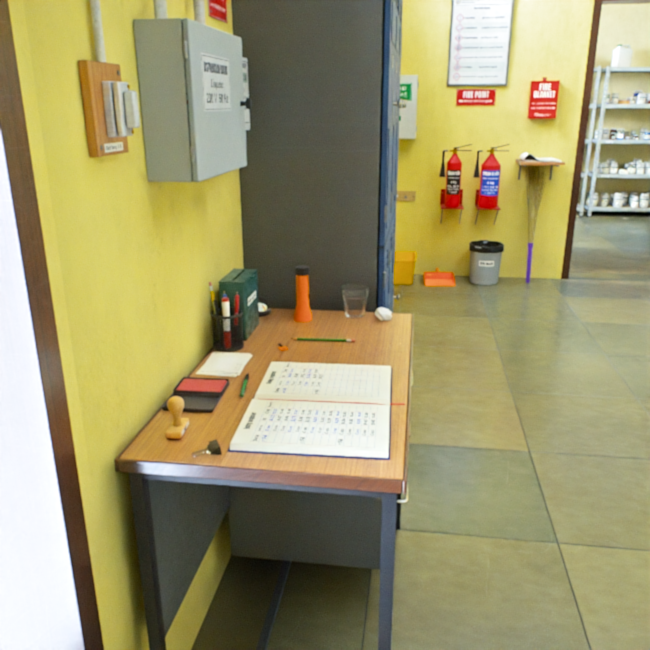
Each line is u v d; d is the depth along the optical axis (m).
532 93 4.866
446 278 5.332
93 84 1.047
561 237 5.240
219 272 1.821
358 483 1.113
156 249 1.373
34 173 0.927
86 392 1.103
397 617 1.820
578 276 5.418
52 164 0.972
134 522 1.232
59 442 1.016
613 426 2.894
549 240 5.261
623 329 4.139
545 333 4.072
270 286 2.078
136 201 1.266
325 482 1.122
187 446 1.215
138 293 1.293
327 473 1.125
